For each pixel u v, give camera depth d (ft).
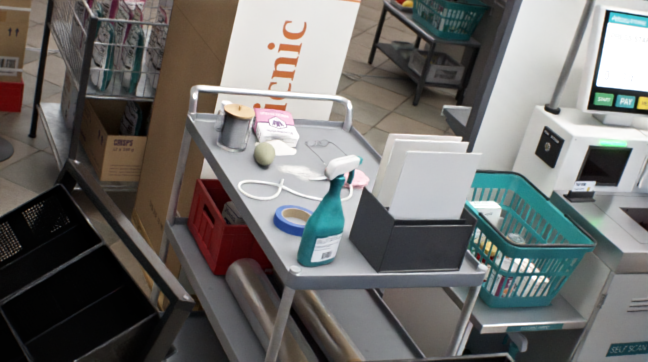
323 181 9.249
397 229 7.842
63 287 6.624
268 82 10.426
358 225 8.242
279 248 7.970
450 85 20.239
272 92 10.141
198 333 10.735
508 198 10.942
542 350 10.349
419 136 8.056
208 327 10.877
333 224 7.726
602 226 9.746
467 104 19.891
